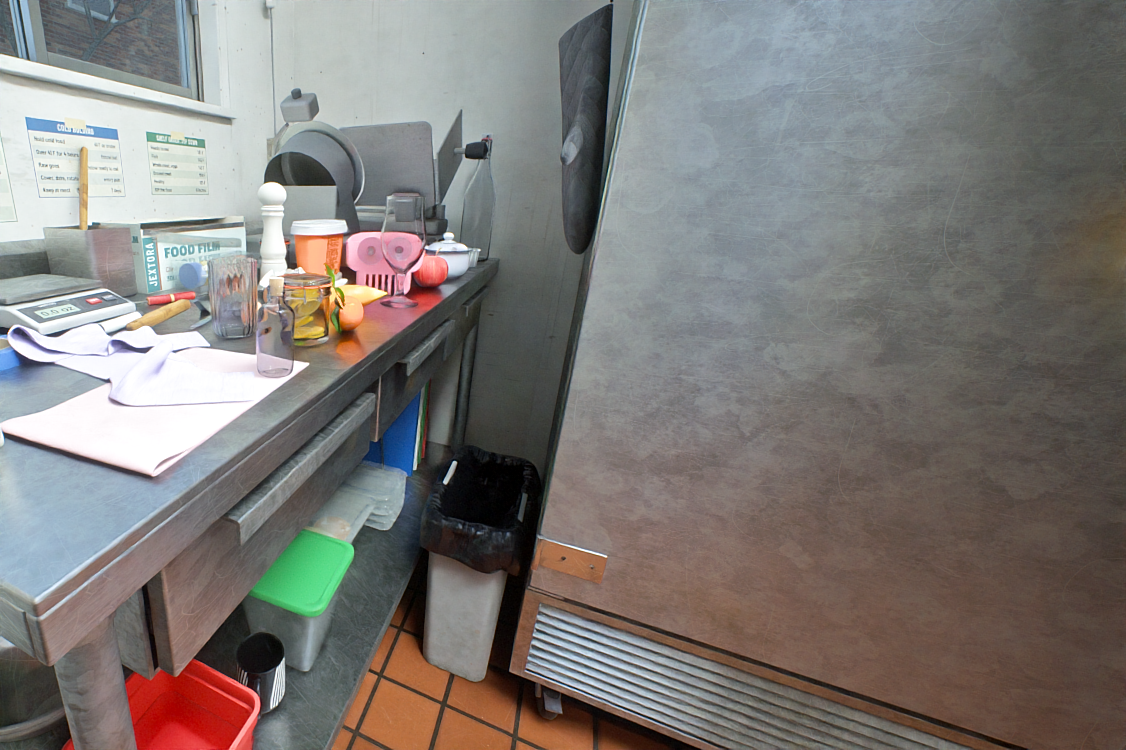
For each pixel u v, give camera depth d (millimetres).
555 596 921
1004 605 631
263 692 813
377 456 1566
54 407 447
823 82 566
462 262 1105
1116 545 570
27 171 928
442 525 1036
